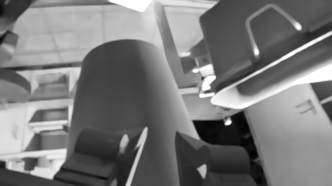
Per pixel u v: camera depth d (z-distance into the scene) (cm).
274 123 185.4
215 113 201.8
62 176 5.5
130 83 24.8
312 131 140.4
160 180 19.1
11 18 13.2
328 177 128.2
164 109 24.8
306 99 145.5
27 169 122.0
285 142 170.4
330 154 126.0
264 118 200.5
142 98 24.1
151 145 21.0
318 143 135.1
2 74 26.8
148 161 19.8
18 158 124.0
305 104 146.8
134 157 11.7
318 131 135.0
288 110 166.3
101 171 6.2
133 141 10.1
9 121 129.0
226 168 7.3
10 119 130.0
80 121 22.7
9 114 131.5
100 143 7.3
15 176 5.1
